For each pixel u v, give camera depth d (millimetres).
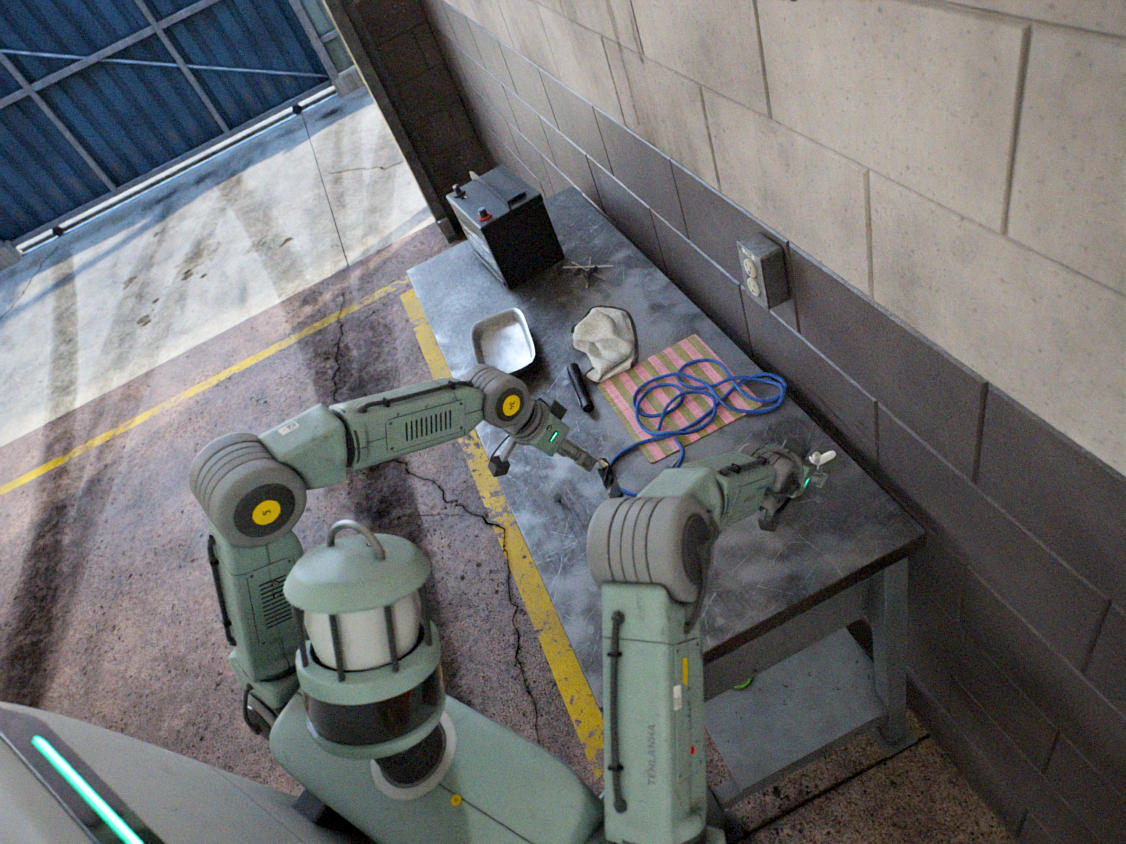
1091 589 844
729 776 1779
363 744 664
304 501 808
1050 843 1344
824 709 1610
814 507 1191
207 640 2663
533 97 2238
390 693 655
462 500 2711
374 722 657
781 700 1653
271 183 5739
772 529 1079
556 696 2069
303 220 5012
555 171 2479
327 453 818
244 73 6465
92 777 553
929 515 1138
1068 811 1203
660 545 656
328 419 825
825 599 1116
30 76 5978
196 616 2765
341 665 643
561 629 2209
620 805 653
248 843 607
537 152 2605
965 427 920
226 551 792
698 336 1561
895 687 1489
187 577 2932
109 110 6289
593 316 1633
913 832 1583
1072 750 1083
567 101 1900
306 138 6206
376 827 741
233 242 5174
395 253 4219
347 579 637
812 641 1339
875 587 1247
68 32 5869
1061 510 822
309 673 662
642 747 653
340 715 656
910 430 1064
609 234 1946
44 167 6382
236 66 6389
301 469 805
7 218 6521
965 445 940
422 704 682
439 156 3908
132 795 566
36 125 6185
